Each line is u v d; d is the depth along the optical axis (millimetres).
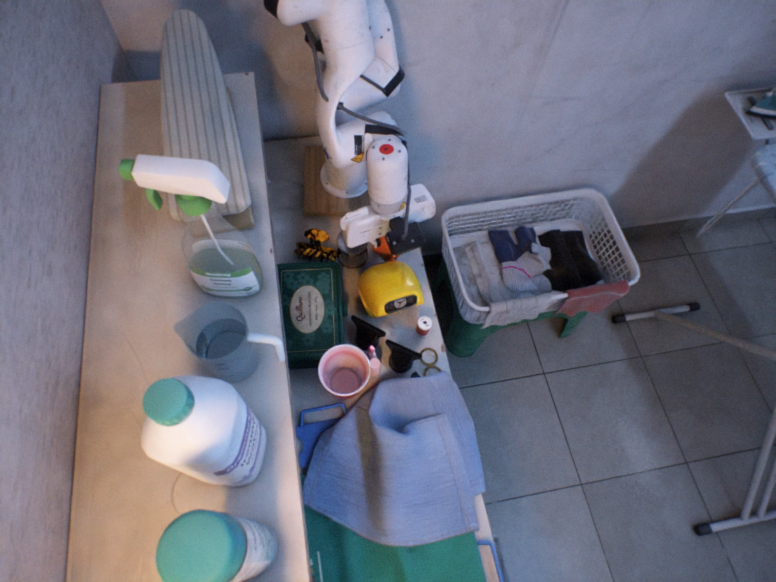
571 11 1168
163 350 683
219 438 453
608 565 1671
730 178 1976
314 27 915
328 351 948
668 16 1233
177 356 680
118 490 605
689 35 1299
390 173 900
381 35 962
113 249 746
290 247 1185
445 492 954
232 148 707
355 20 799
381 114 943
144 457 622
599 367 1973
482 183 1695
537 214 1941
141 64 1083
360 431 997
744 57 1406
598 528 1718
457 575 900
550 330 2031
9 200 564
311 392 1038
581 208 1963
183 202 537
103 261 736
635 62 1345
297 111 1275
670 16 1235
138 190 794
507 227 1845
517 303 1539
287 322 1036
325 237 1140
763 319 2107
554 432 1852
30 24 672
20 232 576
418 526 922
